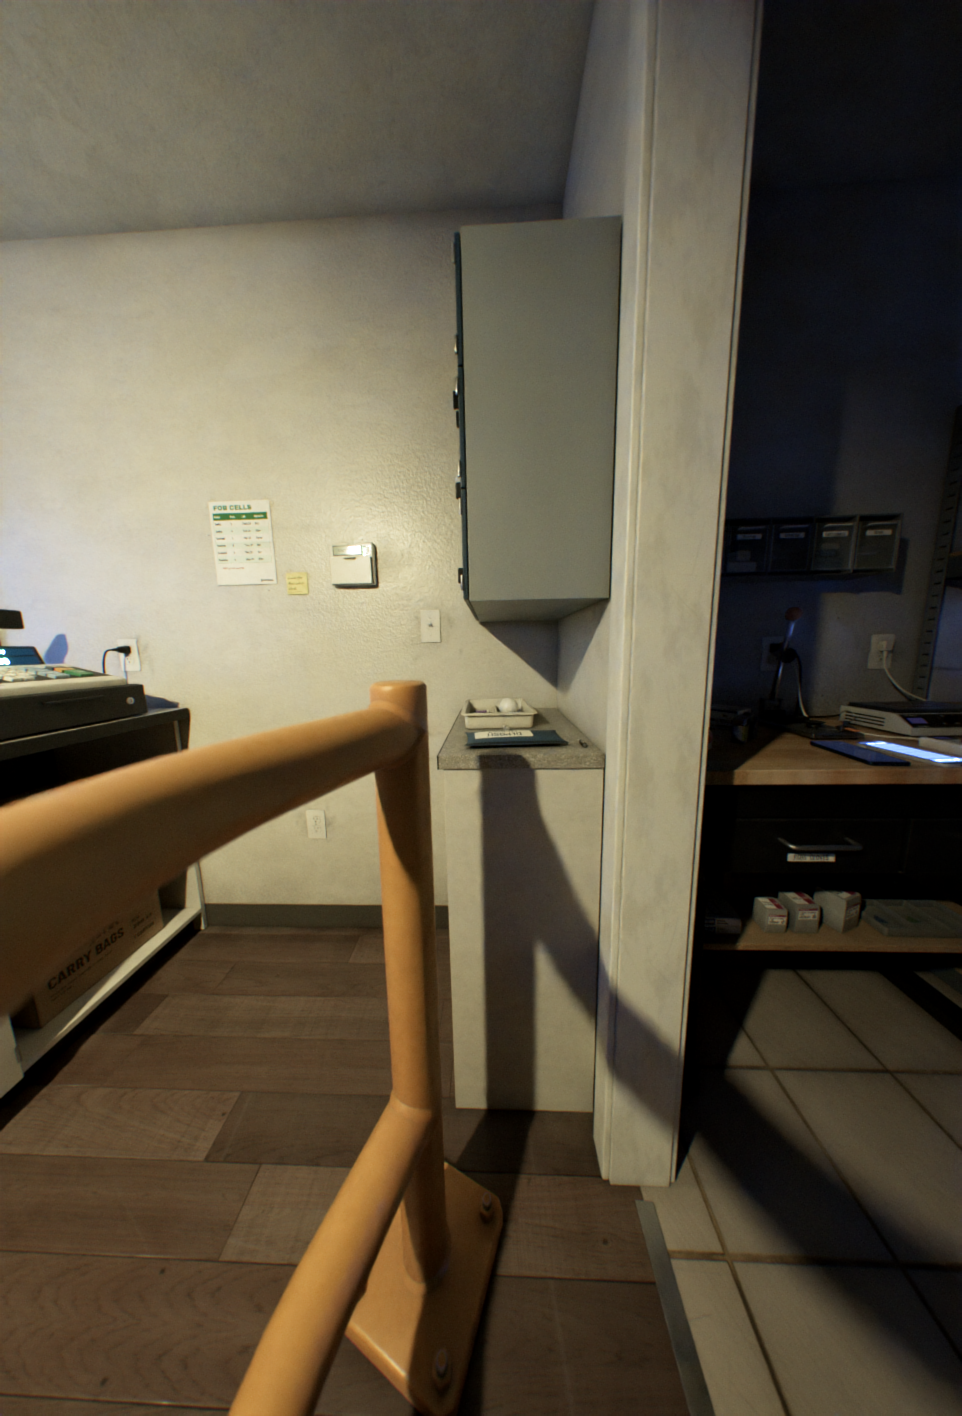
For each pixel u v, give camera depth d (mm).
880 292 1063
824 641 1214
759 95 860
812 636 1213
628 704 600
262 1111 868
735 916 915
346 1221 448
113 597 1284
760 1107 857
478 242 603
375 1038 1027
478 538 673
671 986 666
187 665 1310
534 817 750
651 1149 722
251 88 834
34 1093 914
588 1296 613
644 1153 724
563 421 638
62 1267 652
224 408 1178
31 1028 978
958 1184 730
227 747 282
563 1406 524
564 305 612
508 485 657
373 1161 501
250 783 273
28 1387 546
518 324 619
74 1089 920
